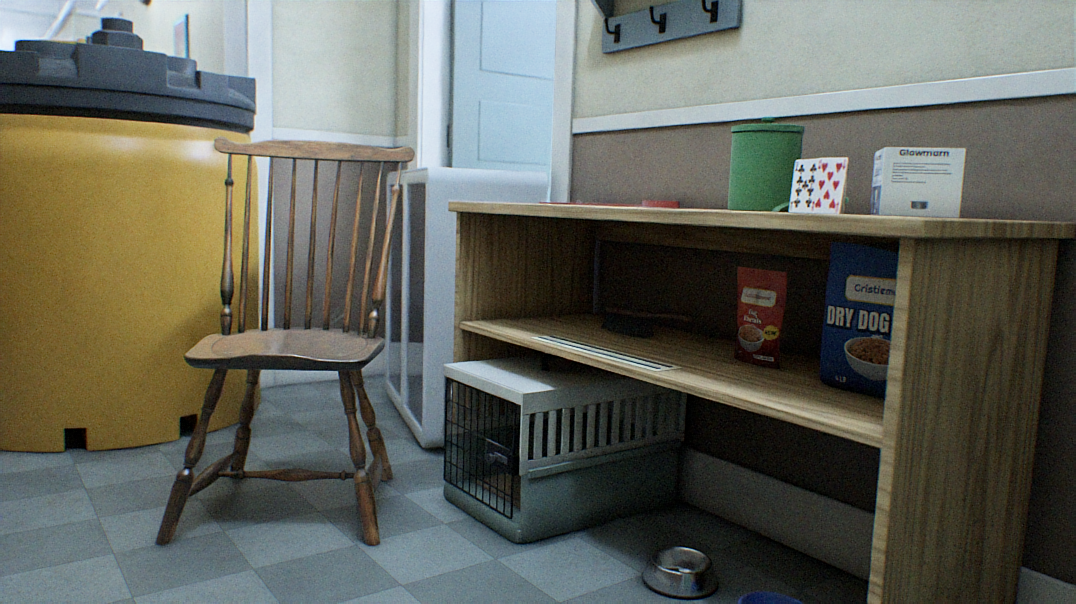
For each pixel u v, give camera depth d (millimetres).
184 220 2466
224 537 1830
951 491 1267
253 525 1902
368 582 1640
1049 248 1368
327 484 2188
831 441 1788
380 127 3422
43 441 2360
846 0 1708
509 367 2060
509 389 1828
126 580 1614
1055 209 1403
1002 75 1455
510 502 1998
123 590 1573
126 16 6235
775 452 1914
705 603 1600
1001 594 1425
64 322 2326
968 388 1258
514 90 3436
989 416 1313
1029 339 1366
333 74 3274
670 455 2095
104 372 2377
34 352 2326
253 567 1689
